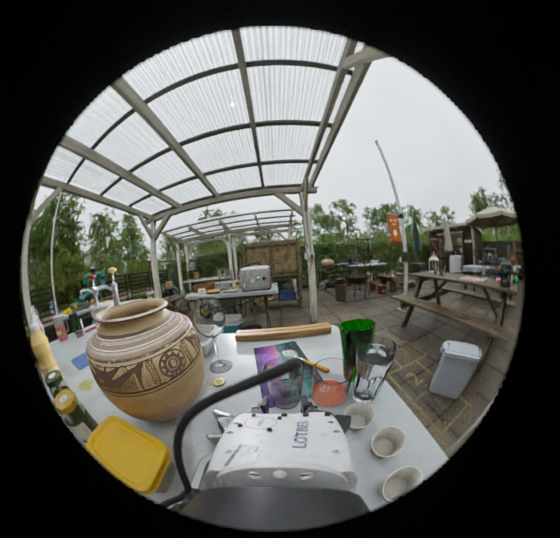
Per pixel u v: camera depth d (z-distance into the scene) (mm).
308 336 582
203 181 1662
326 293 4432
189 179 1673
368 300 3147
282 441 64
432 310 1004
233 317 2093
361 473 63
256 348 526
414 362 910
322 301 3645
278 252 3248
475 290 1575
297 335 576
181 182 1682
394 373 907
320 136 967
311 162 1414
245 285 1719
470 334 688
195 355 238
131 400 110
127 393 109
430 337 1134
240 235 5444
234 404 266
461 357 346
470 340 617
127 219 13636
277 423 92
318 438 64
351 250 5615
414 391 615
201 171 1561
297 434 72
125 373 118
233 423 92
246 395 297
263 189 2162
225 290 1856
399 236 2032
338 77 287
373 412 164
